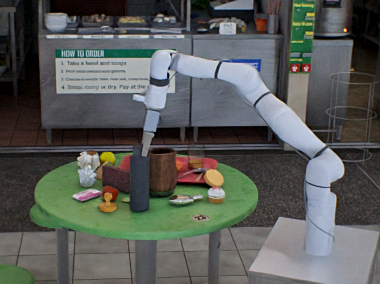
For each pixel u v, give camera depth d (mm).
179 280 4045
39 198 3078
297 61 5850
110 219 2894
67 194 3122
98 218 2901
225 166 3465
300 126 2600
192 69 2762
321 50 6091
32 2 9171
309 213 2585
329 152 2572
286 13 5945
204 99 6124
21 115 6904
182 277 4077
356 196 5196
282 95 6087
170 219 2902
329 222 2575
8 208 4912
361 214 4909
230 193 3159
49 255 4296
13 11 7160
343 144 6240
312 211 2572
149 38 5931
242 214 2967
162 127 6167
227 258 4295
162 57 2783
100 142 6208
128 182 3121
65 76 5971
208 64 2740
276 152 6039
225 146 6153
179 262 4240
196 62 2758
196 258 4289
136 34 5921
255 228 4680
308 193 2573
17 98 7438
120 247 4405
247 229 4664
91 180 3194
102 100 6056
